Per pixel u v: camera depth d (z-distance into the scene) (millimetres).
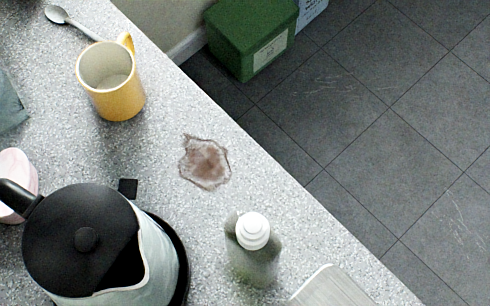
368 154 1846
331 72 1953
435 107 1908
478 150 1853
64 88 899
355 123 1885
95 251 583
